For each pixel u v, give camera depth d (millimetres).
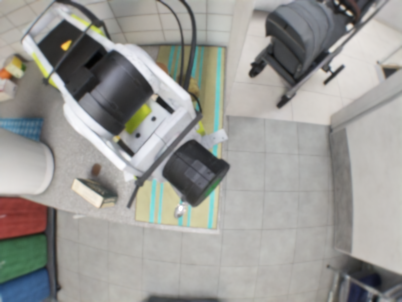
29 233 975
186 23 549
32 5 383
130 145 198
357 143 1121
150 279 1249
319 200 1372
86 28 145
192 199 182
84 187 441
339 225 1253
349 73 1653
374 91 961
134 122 201
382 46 1789
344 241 1151
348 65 1678
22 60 664
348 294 950
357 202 1081
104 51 157
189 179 184
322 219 1334
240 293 1215
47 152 519
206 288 1232
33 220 1031
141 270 1266
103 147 131
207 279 1250
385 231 772
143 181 154
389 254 694
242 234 1330
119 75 130
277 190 1400
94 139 129
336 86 1611
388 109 812
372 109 992
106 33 164
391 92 798
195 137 214
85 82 115
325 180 1408
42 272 1015
